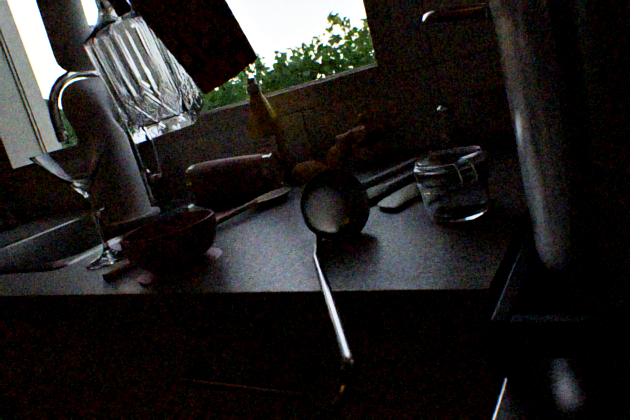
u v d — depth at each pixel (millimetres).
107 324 730
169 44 469
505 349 316
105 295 637
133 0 453
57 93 1160
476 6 321
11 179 1823
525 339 307
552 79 281
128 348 722
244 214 877
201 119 1287
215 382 578
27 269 906
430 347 468
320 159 1144
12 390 969
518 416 291
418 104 992
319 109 1106
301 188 966
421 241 514
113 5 475
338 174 608
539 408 293
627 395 284
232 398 638
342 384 304
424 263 458
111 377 770
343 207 633
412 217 600
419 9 936
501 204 558
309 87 1104
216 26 459
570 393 298
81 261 866
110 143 1067
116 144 1074
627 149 254
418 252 487
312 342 540
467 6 325
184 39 458
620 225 271
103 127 1057
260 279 535
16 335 887
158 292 586
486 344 439
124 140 1093
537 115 303
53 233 1368
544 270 423
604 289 294
